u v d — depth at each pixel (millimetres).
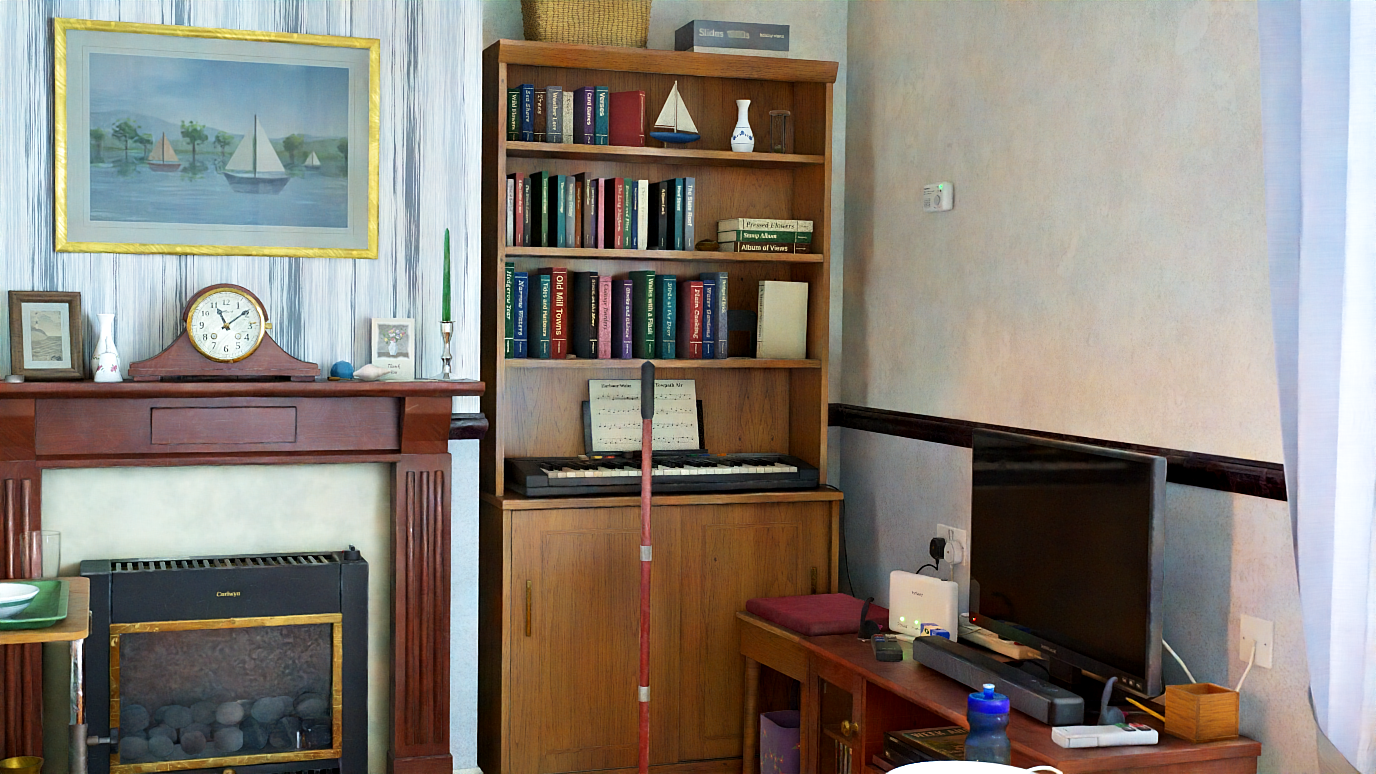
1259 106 3016
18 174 3714
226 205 3858
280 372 3784
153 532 3829
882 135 4464
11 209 3713
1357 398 2543
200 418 3769
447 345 3957
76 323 3700
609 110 4314
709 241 4409
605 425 4420
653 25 4483
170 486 3837
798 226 4437
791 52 4620
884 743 3507
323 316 3952
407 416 3885
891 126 4413
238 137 3856
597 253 4211
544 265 4385
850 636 3850
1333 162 2597
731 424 4582
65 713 3784
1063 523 3292
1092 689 3276
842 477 4711
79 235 3757
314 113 3909
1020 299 3799
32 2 3707
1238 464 3057
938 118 4167
